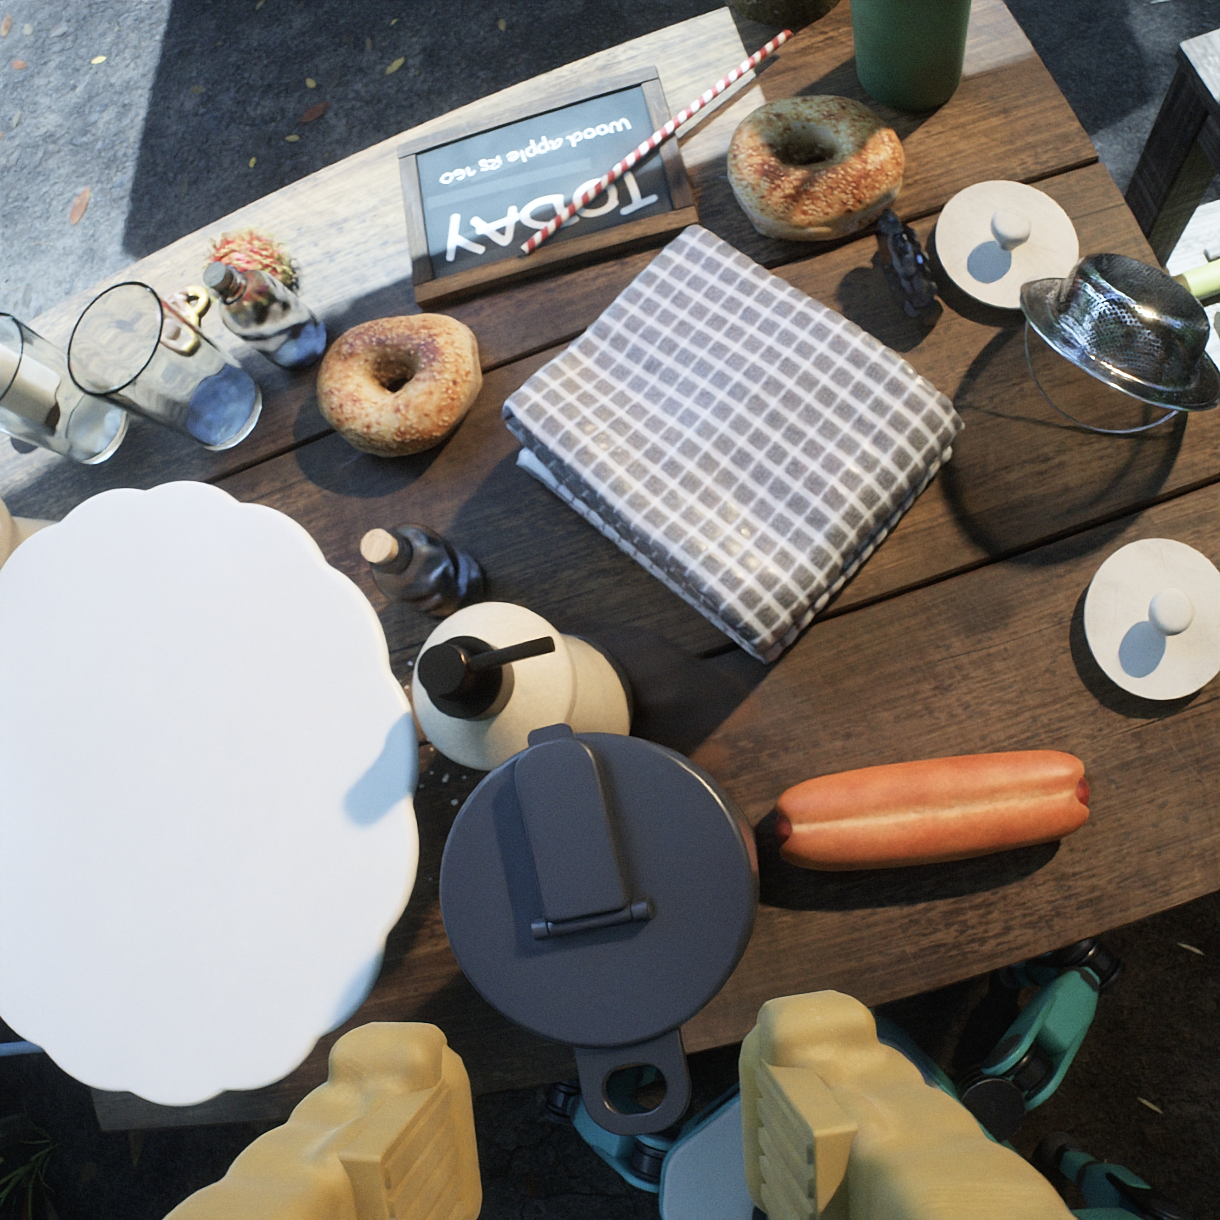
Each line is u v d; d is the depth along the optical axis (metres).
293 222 0.649
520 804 0.310
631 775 0.312
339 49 1.858
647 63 0.596
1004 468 0.484
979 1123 0.829
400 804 0.407
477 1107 1.360
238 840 0.425
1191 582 0.436
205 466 0.627
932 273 0.516
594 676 0.467
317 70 1.861
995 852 0.431
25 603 0.489
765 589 0.440
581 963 0.303
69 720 0.465
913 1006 1.222
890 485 0.441
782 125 0.523
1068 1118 1.124
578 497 0.506
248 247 0.607
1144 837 0.427
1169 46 1.372
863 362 0.447
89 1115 1.540
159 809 0.440
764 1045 0.133
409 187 0.614
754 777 0.491
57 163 2.046
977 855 0.433
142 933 0.430
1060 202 0.501
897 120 0.539
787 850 0.457
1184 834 0.421
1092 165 0.500
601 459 0.470
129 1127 0.549
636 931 0.301
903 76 0.505
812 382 0.453
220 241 0.615
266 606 0.444
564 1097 1.074
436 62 1.776
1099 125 1.384
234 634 0.446
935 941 0.448
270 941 0.411
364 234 0.629
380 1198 0.109
